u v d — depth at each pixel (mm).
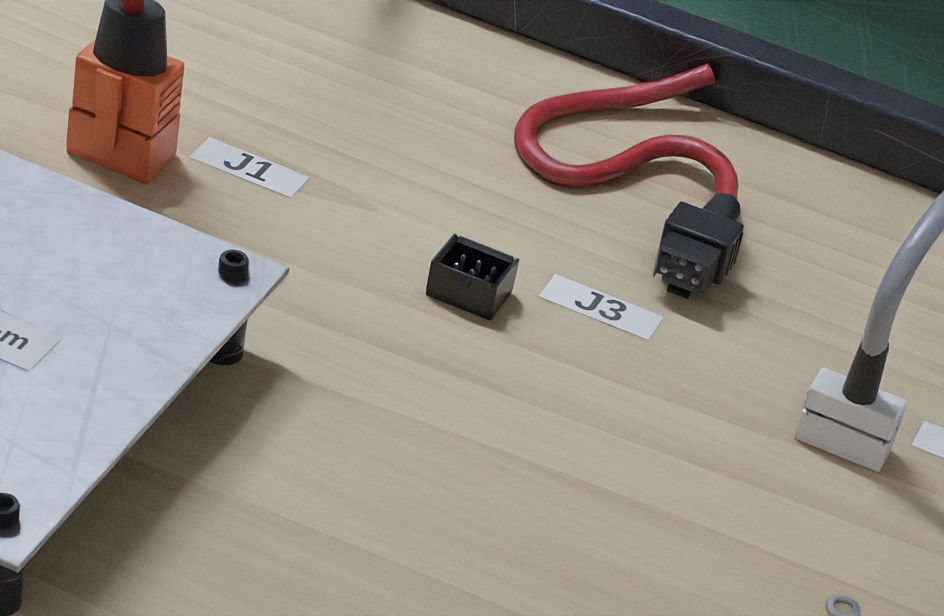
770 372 655
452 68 741
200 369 588
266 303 646
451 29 757
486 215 689
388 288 658
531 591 582
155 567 570
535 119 717
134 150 672
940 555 611
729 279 683
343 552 582
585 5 744
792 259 694
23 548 534
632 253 685
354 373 631
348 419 617
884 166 731
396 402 625
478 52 749
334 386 626
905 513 621
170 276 610
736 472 624
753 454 630
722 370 653
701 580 593
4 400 568
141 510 583
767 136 738
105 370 581
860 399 623
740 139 735
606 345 654
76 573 565
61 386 575
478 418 625
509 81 740
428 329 648
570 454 620
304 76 727
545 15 751
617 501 609
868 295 687
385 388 628
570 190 703
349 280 659
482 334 650
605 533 600
